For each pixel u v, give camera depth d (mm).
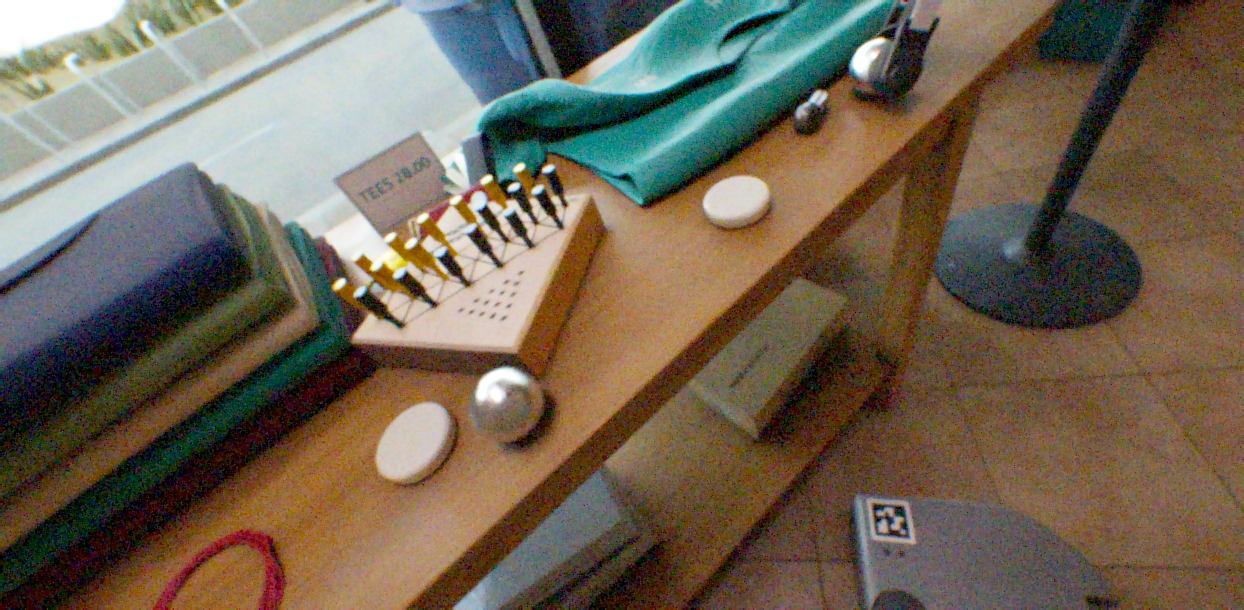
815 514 878
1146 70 1389
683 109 447
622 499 723
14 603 277
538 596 623
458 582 247
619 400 271
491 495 255
